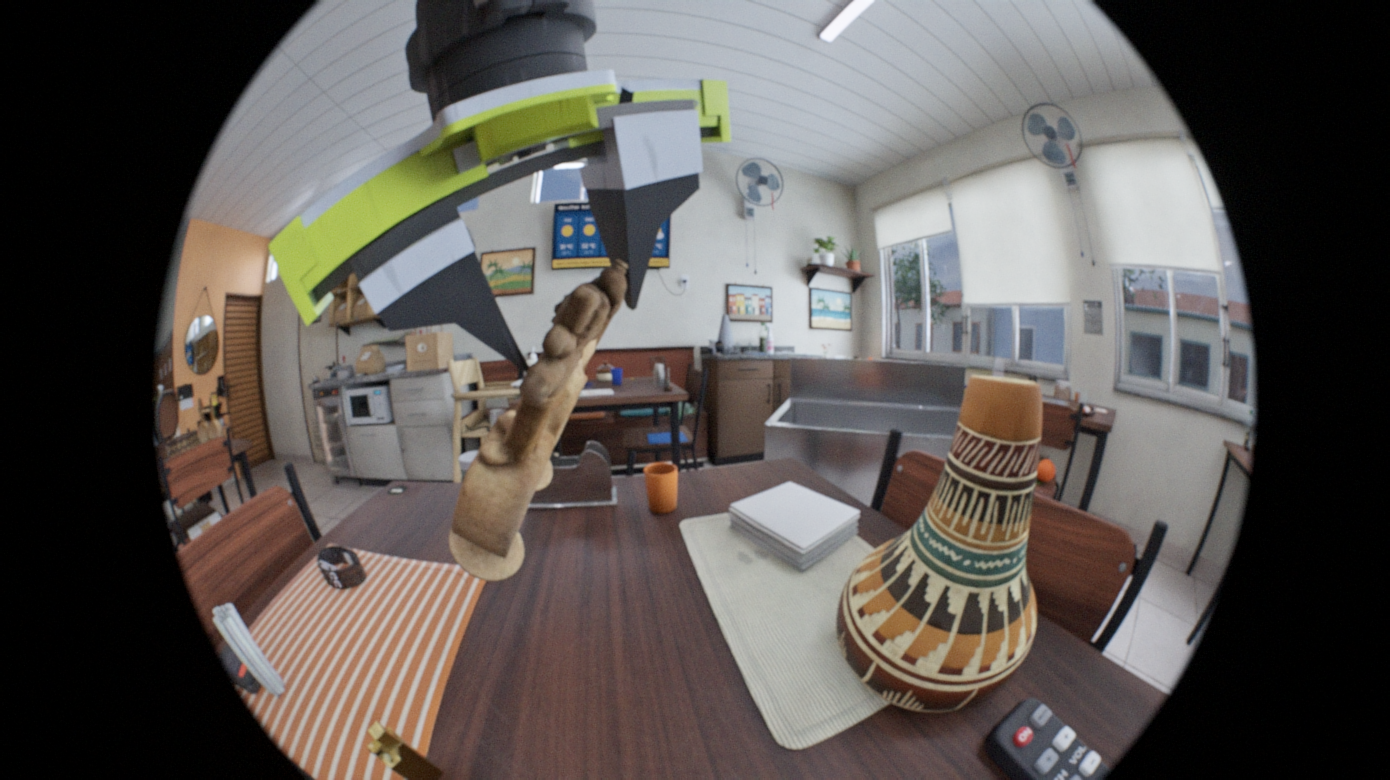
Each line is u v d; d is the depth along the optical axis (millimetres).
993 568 109
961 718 82
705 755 103
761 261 2756
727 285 2684
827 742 102
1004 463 115
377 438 1520
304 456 1545
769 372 2447
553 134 62
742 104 1729
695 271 2606
